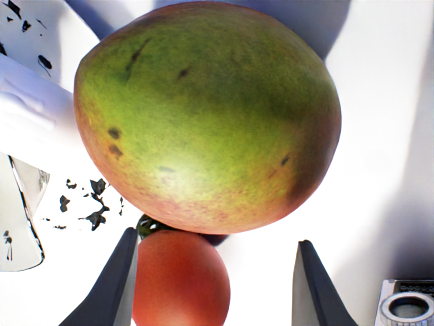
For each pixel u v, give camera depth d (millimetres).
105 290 145
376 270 383
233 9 269
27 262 345
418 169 351
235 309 424
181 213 262
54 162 312
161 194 251
